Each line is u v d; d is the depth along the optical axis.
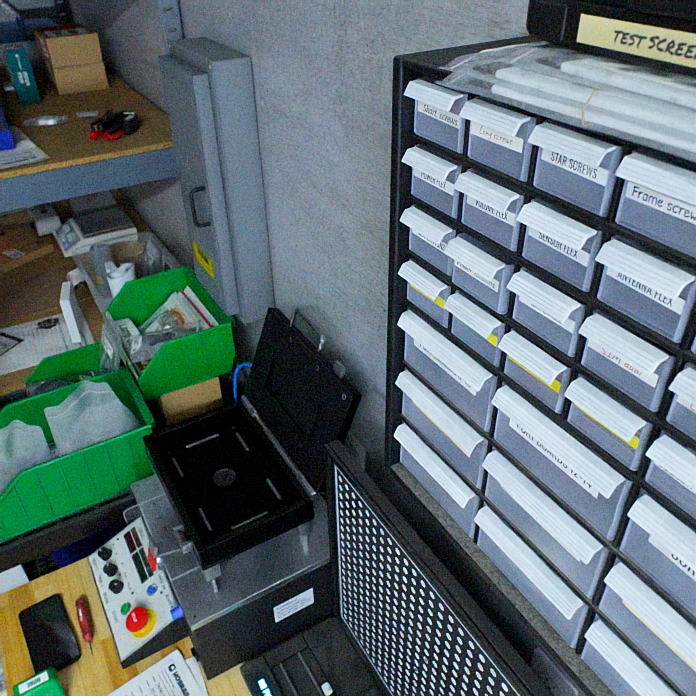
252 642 1.044
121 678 1.049
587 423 0.427
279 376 1.079
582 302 0.431
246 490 1.047
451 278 0.492
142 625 1.043
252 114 1.111
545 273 0.400
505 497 0.546
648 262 0.327
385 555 0.818
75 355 1.500
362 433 1.151
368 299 0.970
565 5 0.326
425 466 0.598
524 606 0.535
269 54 1.002
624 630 0.447
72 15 2.229
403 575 0.786
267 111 1.075
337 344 1.124
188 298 1.532
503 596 0.546
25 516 1.161
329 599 1.099
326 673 1.028
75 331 1.614
